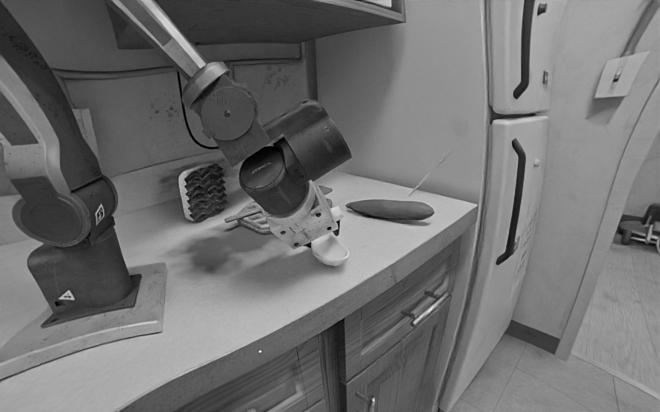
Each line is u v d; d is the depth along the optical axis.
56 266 0.274
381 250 0.481
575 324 1.090
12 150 0.238
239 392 0.324
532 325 1.250
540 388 1.047
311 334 0.357
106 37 0.566
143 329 0.286
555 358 1.170
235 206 0.693
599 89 0.845
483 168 0.645
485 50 0.562
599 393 1.035
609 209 0.924
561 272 1.108
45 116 0.241
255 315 0.341
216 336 0.302
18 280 0.398
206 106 0.267
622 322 1.353
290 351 0.370
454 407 1.017
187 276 0.417
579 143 0.955
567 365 1.135
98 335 0.267
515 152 0.639
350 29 0.730
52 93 0.253
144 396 0.221
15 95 0.229
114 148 0.634
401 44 0.703
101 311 0.294
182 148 0.768
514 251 0.825
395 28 0.699
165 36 0.240
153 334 0.293
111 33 0.570
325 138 0.298
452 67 0.627
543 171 1.001
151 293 0.340
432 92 0.685
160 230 0.573
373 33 0.751
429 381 0.810
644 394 1.053
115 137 0.630
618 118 0.861
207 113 0.269
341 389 0.500
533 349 1.233
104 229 0.305
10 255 0.478
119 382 0.232
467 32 0.570
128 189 0.664
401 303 0.540
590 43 0.865
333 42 0.861
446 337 0.826
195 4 0.394
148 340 0.283
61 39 0.526
